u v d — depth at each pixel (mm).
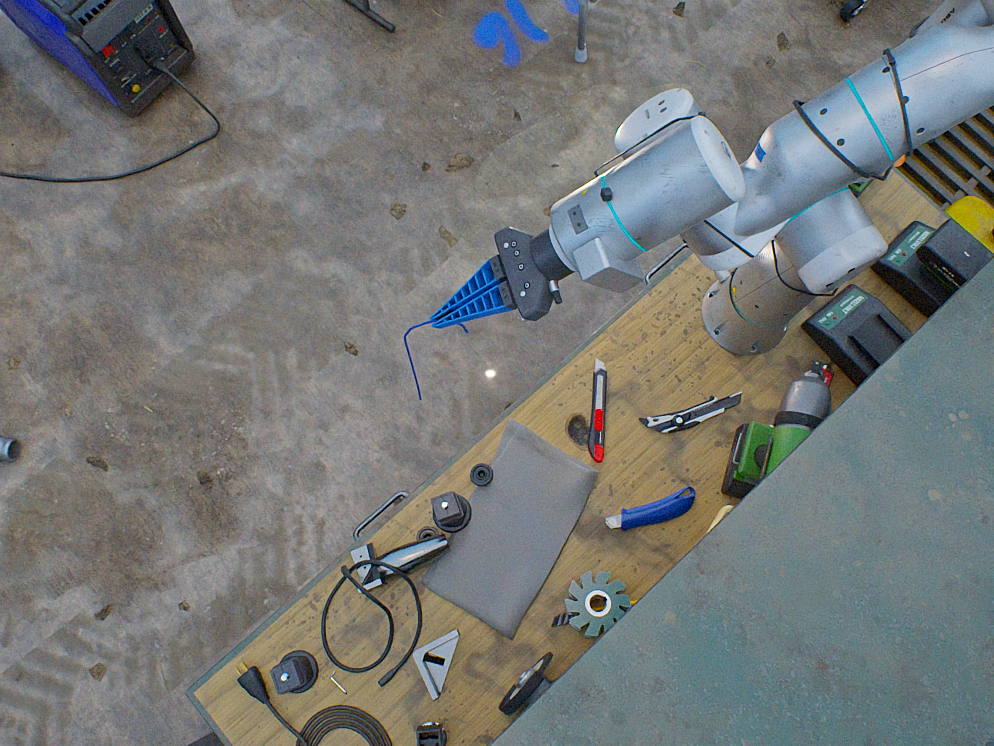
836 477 891
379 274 2501
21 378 2408
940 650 830
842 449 900
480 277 1030
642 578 1425
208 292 2481
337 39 2709
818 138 903
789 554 868
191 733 2168
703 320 1542
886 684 822
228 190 2567
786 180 927
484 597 1411
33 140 2605
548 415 1497
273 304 2473
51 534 2295
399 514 1449
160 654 2217
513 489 1459
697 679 833
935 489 881
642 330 1539
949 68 840
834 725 813
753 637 843
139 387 2404
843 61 2705
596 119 2641
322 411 2391
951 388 915
